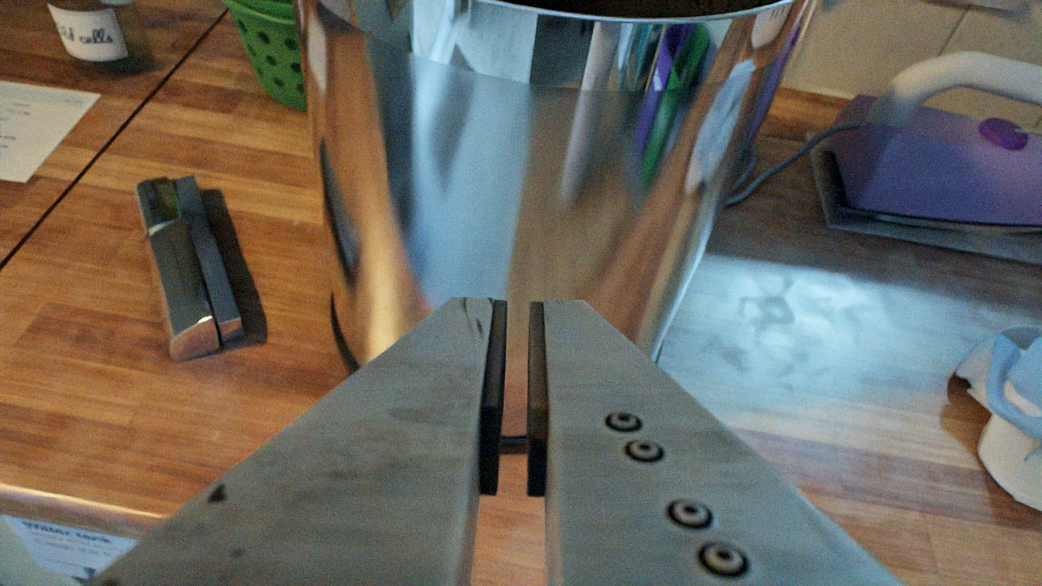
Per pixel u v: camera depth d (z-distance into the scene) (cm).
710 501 5.6
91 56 63.6
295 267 53.1
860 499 45.3
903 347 54.6
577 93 24.4
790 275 58.6
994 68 56.4
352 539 5.1
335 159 32.4
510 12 22.2
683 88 25.2
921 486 46.5
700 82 25.1
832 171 68.6
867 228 63.4
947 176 60.7
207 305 45.3
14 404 43.1
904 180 60.9
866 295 58.0
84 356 46.0
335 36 26.7
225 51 71.3
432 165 28.1
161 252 48.8
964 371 51.7
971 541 44.2
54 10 60.8
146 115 63.1
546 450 7.5
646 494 5.7
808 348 53.4
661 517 5.4
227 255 53.1
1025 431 46.5
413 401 7.1
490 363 8.2
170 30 72.8
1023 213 63.5
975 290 59.9
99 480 40.6
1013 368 49.1
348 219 34.7
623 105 25.0
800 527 5.3
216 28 74.0
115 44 63.5
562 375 7.8
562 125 25.4
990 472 47.5
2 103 62.0
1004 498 46.5
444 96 25.4
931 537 44.1
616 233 30.5
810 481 45.8
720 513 5.5
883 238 63.1
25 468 40.6
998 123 61.9
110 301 49.1
